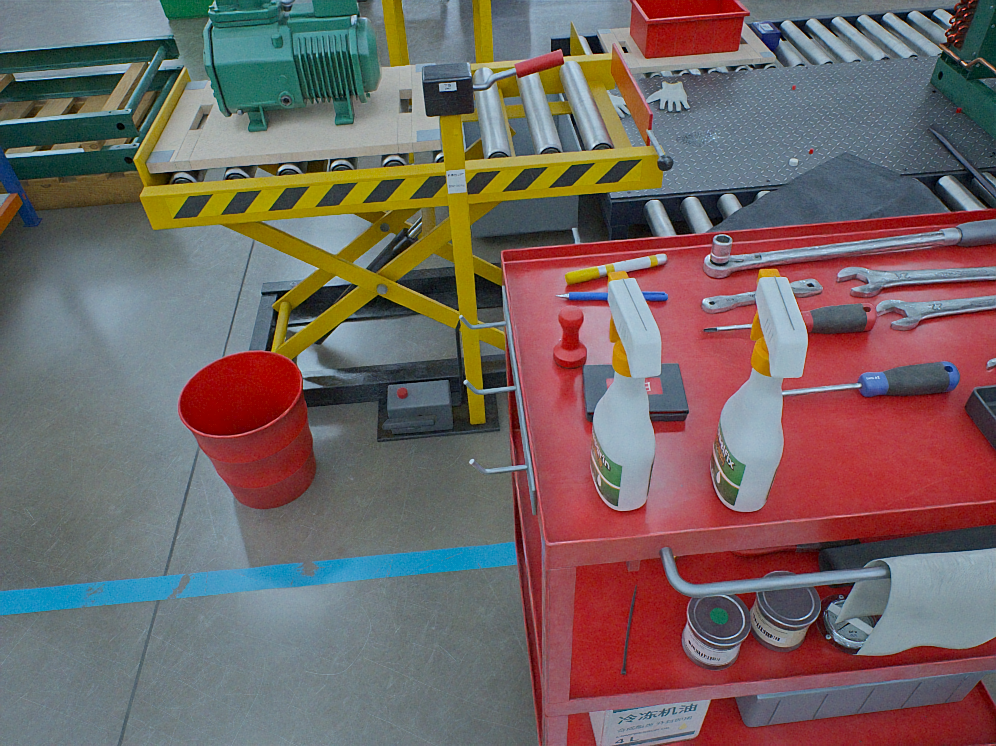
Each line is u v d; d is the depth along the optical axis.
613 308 0.640
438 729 1.424
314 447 1.950
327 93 1.640
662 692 0.941
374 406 2.048
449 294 2.379
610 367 0.862
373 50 1.612
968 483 0.747
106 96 3.327
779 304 0.612
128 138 3.031
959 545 1.037
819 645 0.995
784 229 1.053
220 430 1.834
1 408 2.105
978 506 0.710
